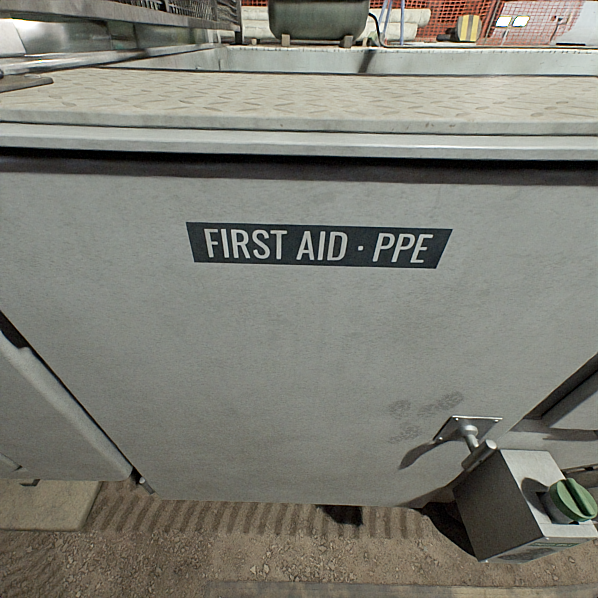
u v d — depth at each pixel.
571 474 0.741
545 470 0.582
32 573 1.069
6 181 0.247
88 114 0.233
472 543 0.691
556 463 0.649
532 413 0.515
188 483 0.731
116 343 0.381
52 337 0.376
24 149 0.251
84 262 0.299
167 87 0.334
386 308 0.331
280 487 0.736
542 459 0.596
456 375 0.411
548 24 7.051
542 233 0.267
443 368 0.401
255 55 1.504
